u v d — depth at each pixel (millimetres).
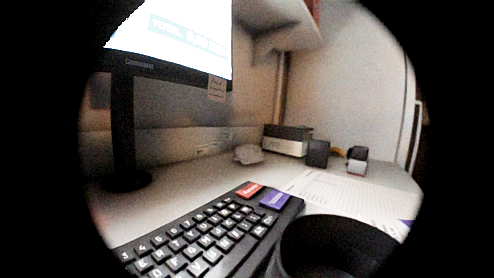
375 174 464
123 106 253
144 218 197
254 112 777
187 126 487
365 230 123
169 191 279
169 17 224
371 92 710
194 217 190
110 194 237
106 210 194
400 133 663
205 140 524
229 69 350
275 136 639
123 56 181
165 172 364
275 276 86
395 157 686
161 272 111
